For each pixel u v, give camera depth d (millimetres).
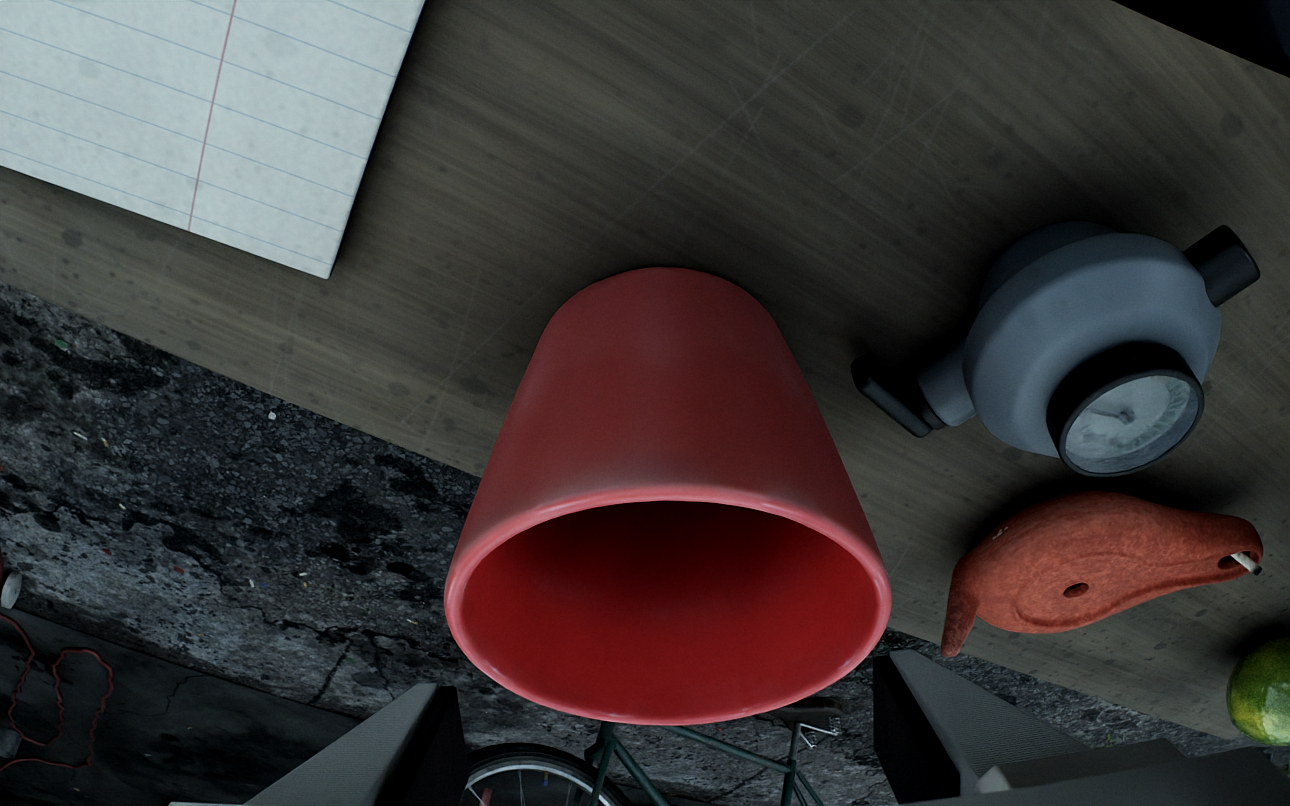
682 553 273
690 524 278
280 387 280
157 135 205
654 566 270
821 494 182
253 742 2751
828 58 205
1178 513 311
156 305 255
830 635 228
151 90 196
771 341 232
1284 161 221
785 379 217
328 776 74
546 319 262
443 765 87
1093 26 197
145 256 242
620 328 219
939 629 396
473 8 195
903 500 326
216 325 261
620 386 197
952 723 76
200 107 200
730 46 203
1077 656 423
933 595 374
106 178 213
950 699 81
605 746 2028
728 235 242
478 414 290
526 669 231
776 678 238
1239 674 411
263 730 2677
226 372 275
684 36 201
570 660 243
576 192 232
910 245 244
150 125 203
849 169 227
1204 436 305
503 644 226
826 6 196
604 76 208
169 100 198
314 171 215
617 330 219
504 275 251
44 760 2989
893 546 347
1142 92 209
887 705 88
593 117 216
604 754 2008
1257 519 344
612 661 249
